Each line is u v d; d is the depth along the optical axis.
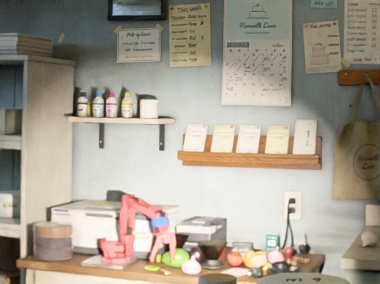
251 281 2.545
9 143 3.070
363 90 3.079
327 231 3.056
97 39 3.464
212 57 3.289
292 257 2.959
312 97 3.139
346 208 3.044
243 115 3.219
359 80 3.077
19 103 3.516
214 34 3.299
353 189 2.996
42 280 2.778
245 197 3.175
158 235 2.670
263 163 3.147
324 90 3.128
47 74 3.231
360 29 3.109
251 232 3.150
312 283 1.199
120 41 3.426
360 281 2.347
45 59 3.203
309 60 3.158
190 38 3.327
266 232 3.131
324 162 3.093
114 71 3.421
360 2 3.122
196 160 3.174
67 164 3.370
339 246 3.034
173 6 3.369
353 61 3.104
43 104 3.190
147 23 3.399
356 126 3.024
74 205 3.122
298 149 3.079
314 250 3.062
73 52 3.494
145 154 3.331
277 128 3.159
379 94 3.058
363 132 3.012
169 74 3.340
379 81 3.052
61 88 3.343
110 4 3.446
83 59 3.474
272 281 1.215
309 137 3.091
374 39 3.088
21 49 3.202
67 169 3.368
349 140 3.045
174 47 3.344
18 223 3.060
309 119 3.133
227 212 3.191
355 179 2.998
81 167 3.417
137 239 2.897
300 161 3.042
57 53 3.518
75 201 3.407
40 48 3.334
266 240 2.964
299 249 2.867
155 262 2.843
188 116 3.292
